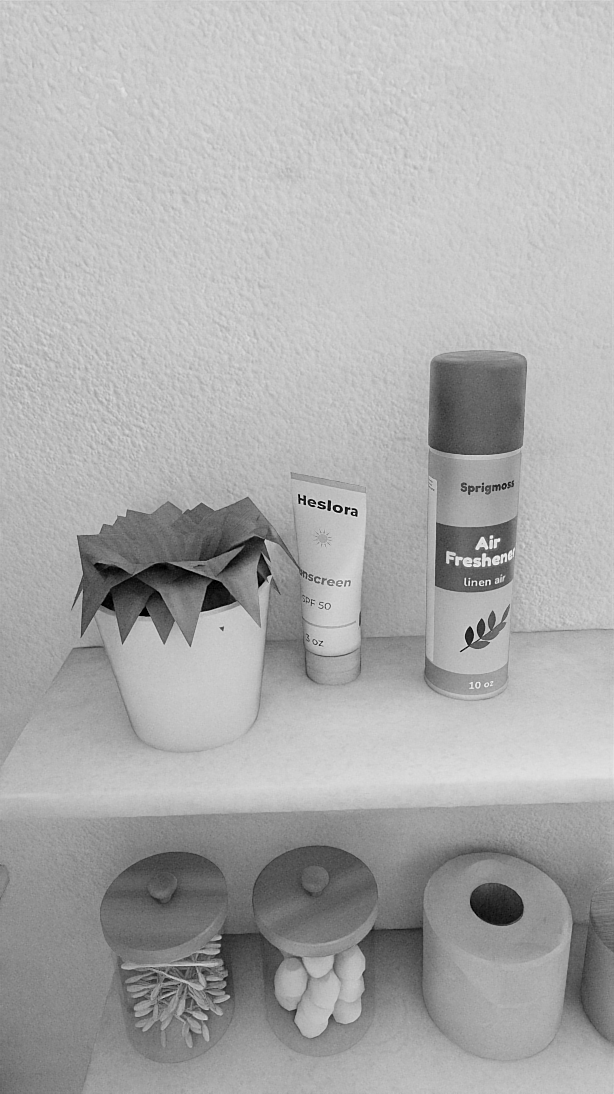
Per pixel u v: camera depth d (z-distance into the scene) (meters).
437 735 0.454
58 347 0.496
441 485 0.446
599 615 0.568
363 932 0.544
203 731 0.442
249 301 0.485
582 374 0.502
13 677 0.588
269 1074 0.565
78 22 0.430
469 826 0.641
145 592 0.400
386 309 0.487
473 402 0.418
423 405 0.510
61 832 0.644
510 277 0.480
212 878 0.588
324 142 0.452
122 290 0.483
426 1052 0.576
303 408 0.511
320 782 0.418
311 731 0.463
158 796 0.419
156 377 0.503
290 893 0.571
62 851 0.652
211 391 0.506
